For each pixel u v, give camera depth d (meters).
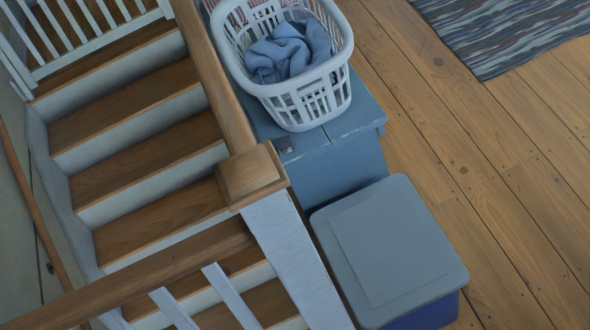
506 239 2.203
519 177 2.342
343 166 2.288
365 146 2.261
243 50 2.347
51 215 3.234
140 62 3.659
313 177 2.277
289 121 2.160
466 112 2.605
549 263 2.097
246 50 2.241
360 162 2.301
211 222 3.562
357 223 2.096
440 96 2.698
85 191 3.573
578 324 1.936
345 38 1.965
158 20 3.666
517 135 2.460
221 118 1.553
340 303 1.541
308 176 2.267
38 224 2.840
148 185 3.589
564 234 2.145
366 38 3.055
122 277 1.339
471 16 2.942
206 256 1.329
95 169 3.662
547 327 1.963
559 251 2.112
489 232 2.239
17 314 2.381
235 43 2.298
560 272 2.065
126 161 3.626
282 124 2.110
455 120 2.596
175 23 3.594
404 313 1.861
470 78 2.713
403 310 1.864
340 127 2.087
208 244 1.330
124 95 3.664
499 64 2.703
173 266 1.325
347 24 2.003
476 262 2.183
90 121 3.609
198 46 1.760
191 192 3.625
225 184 1.264
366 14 3.166
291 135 2.126
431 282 1.894
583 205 2.189
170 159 3.532
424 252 1.960
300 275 1.431
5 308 2.309
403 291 1.899
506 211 2.271
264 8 2.336
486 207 2.306
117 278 1.341
